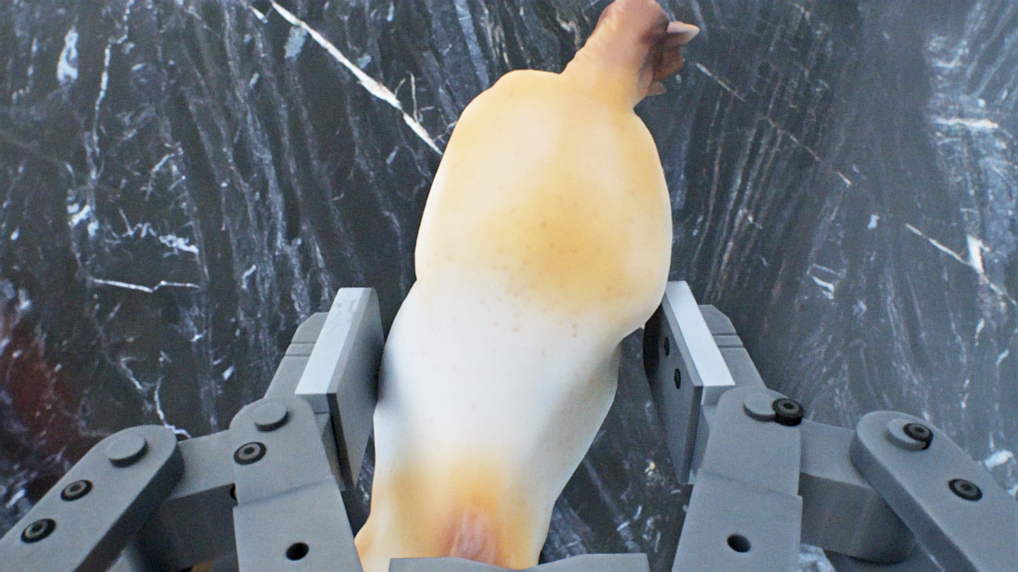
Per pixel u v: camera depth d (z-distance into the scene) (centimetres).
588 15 24.4
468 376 12.1
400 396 12.9
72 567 7.8
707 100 24.7
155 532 9.5
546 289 11.7
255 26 23.7
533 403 12.2
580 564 7.9
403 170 24.1
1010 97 25.4
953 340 25.4
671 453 12.2
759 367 25.0
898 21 25.1
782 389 25.0
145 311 23.6
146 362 23.7
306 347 12.4
